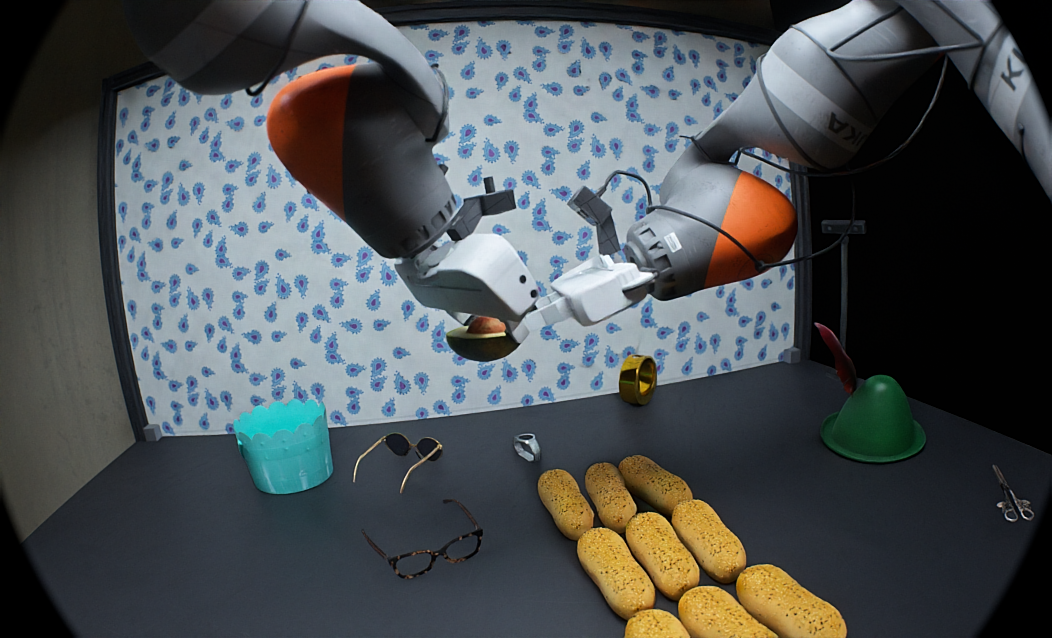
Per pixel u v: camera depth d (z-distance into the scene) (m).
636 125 1.128
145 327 0.973
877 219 1.072
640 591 0.454
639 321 1.203
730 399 1.080
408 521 0.702
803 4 1.136
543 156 1.100
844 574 0.445
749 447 0.833
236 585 0.509
